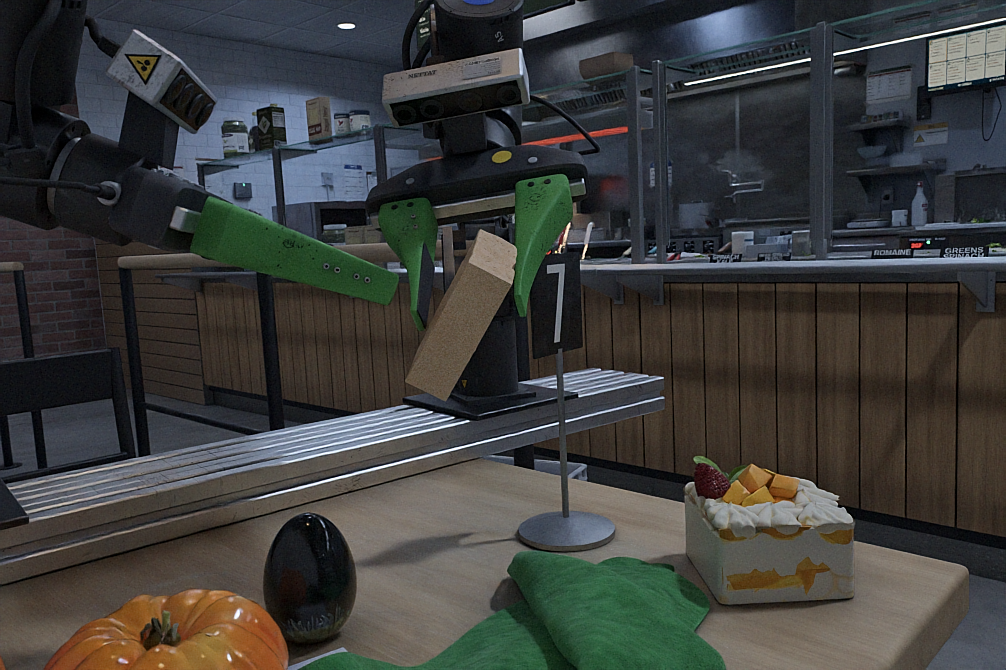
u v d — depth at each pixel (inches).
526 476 28.28
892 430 87.32
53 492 24.04
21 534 21.37
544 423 33.30
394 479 28.53
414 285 18.13
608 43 217.56
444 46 20.98
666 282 105.40
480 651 15.88
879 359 87.33
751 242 131.36
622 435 112.50
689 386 104.05
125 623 13.86
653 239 234.22
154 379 220.95
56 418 195.60
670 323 104.96
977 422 81.62
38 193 15.13
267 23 248.45
